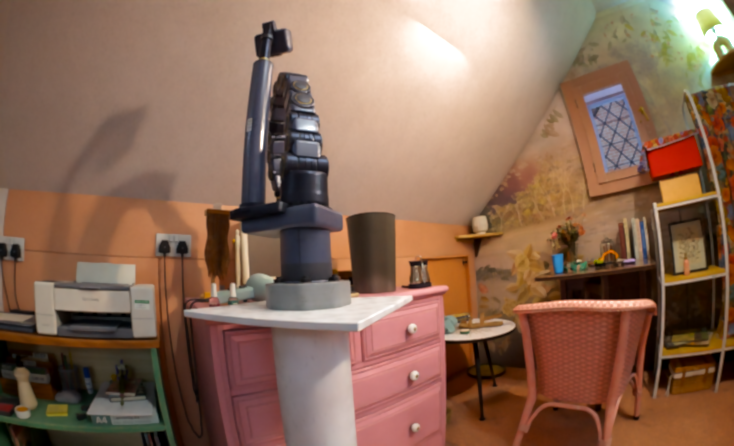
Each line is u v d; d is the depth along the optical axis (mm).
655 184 1266
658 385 941
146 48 676
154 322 661
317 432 452
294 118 604
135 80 720
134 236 949
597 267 1269
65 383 564
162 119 857
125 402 613
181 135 933
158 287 983
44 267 672
